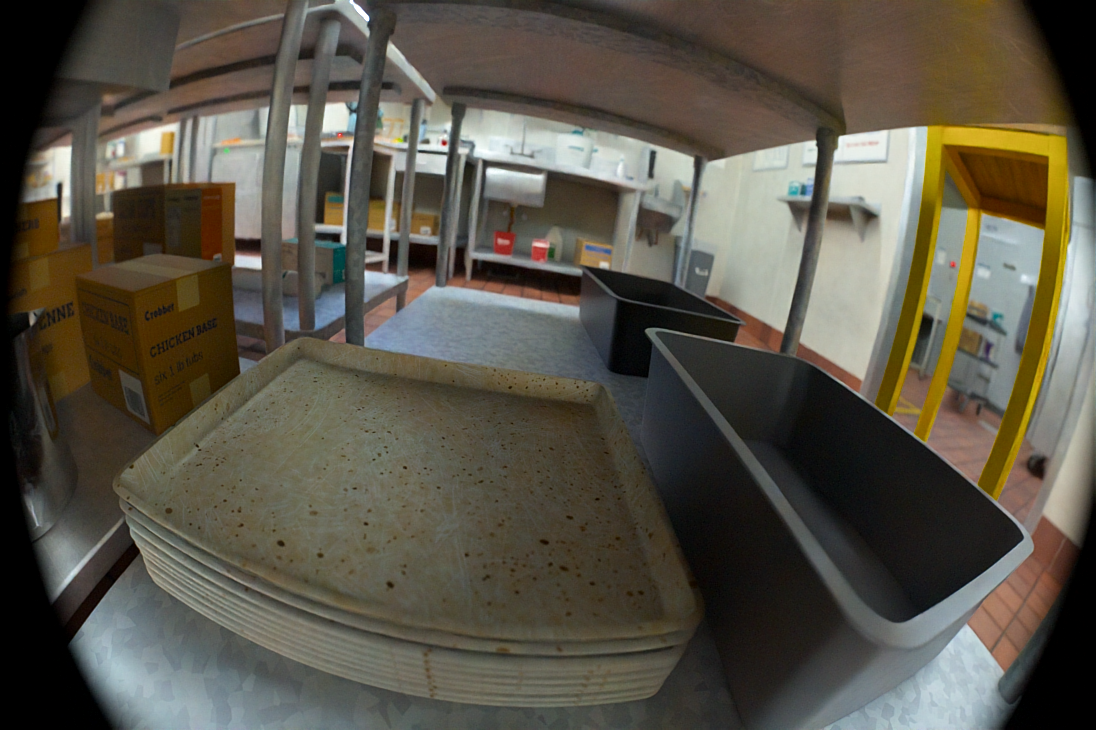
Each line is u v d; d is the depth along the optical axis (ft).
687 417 1.312
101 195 8.020
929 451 0.987
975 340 6.544
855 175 5.910
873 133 5.218
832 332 6.633
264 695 0.463
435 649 0.539
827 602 0.483
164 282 1.047
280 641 0.526
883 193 5.136
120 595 0.387
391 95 3.303
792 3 1.006
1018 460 3.939
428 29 1.958
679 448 1.361
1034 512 1.616
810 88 1.593
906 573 0.930
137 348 0.914
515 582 0.706
